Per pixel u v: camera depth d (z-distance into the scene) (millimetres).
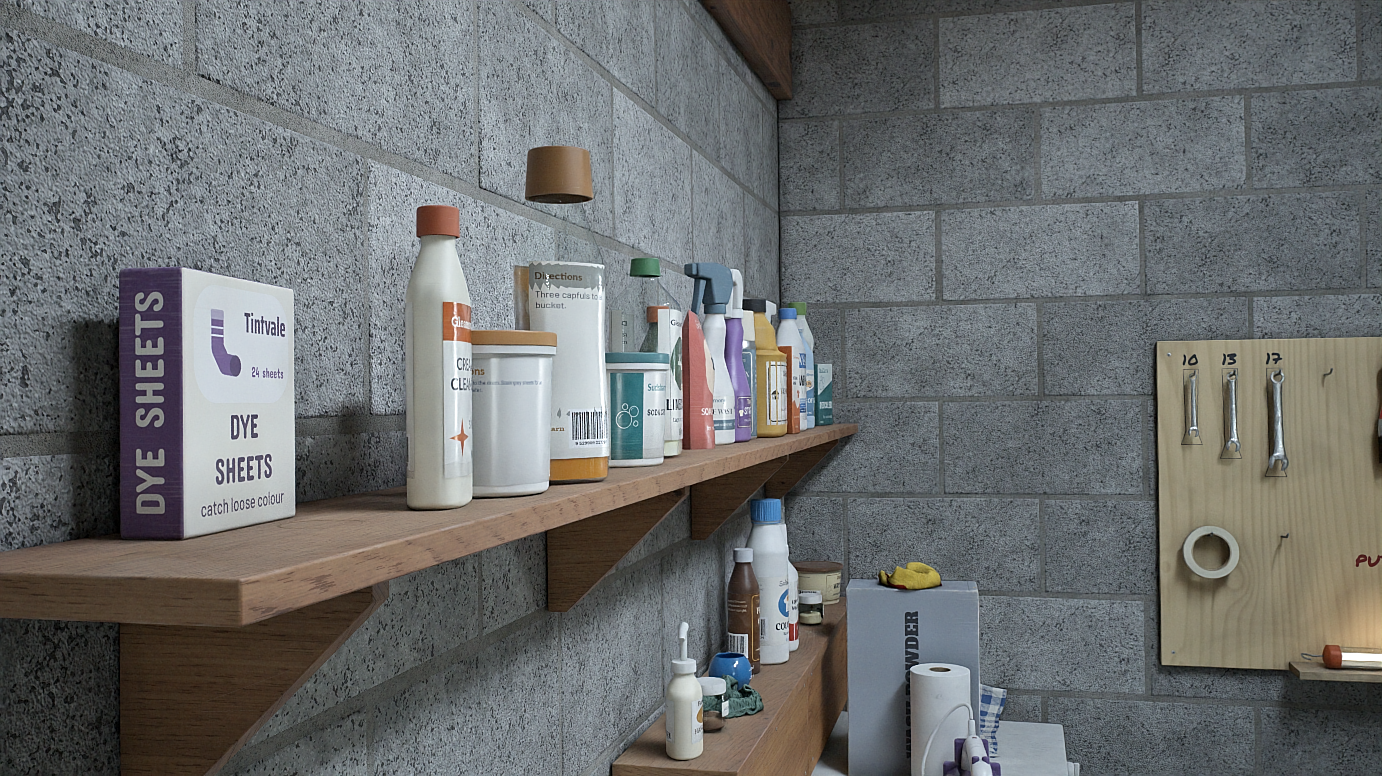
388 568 649
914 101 2874
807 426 2491
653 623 1827
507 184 1296
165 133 761
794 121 2944
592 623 1551
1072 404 2783
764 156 2774
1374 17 2638
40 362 658
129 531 671
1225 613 2683
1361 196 2643
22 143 648
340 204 964
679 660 1655
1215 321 2711
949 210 2853
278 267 879
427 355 821
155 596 532
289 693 695
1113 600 2761
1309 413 2645
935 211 2862
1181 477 2706
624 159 1715
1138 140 2754
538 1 1396
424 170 1113
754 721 1807
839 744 2583
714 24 2284
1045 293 2799
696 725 1625
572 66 1504
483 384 906
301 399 906
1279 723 2675
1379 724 2626
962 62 2848
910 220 2875
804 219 2936
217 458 698
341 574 602
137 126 736
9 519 638
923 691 2242
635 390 1268
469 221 1202
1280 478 2658
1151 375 2743
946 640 2332
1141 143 2752
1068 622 2783
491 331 904
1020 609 2808
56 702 668
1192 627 2699
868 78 2900
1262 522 2666
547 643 1398
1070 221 2787
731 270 1870
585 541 1379
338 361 958
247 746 837
